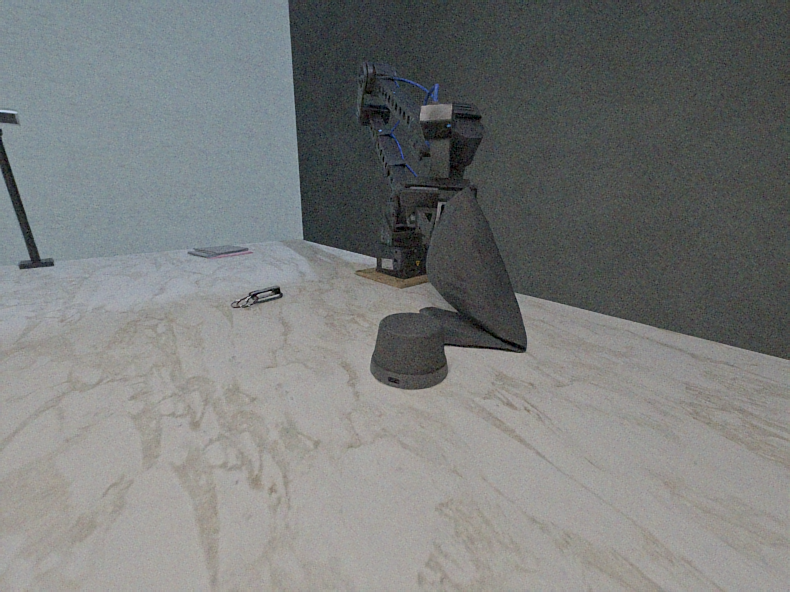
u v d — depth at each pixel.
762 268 1.623
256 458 0.265
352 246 3.948
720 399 0.353
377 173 3.392
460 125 0.488
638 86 1.811
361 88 0.857
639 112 1.831
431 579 0.186
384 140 0.835
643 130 1.835
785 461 0.273
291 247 1.153
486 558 0.197
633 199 1.930
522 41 2.176
